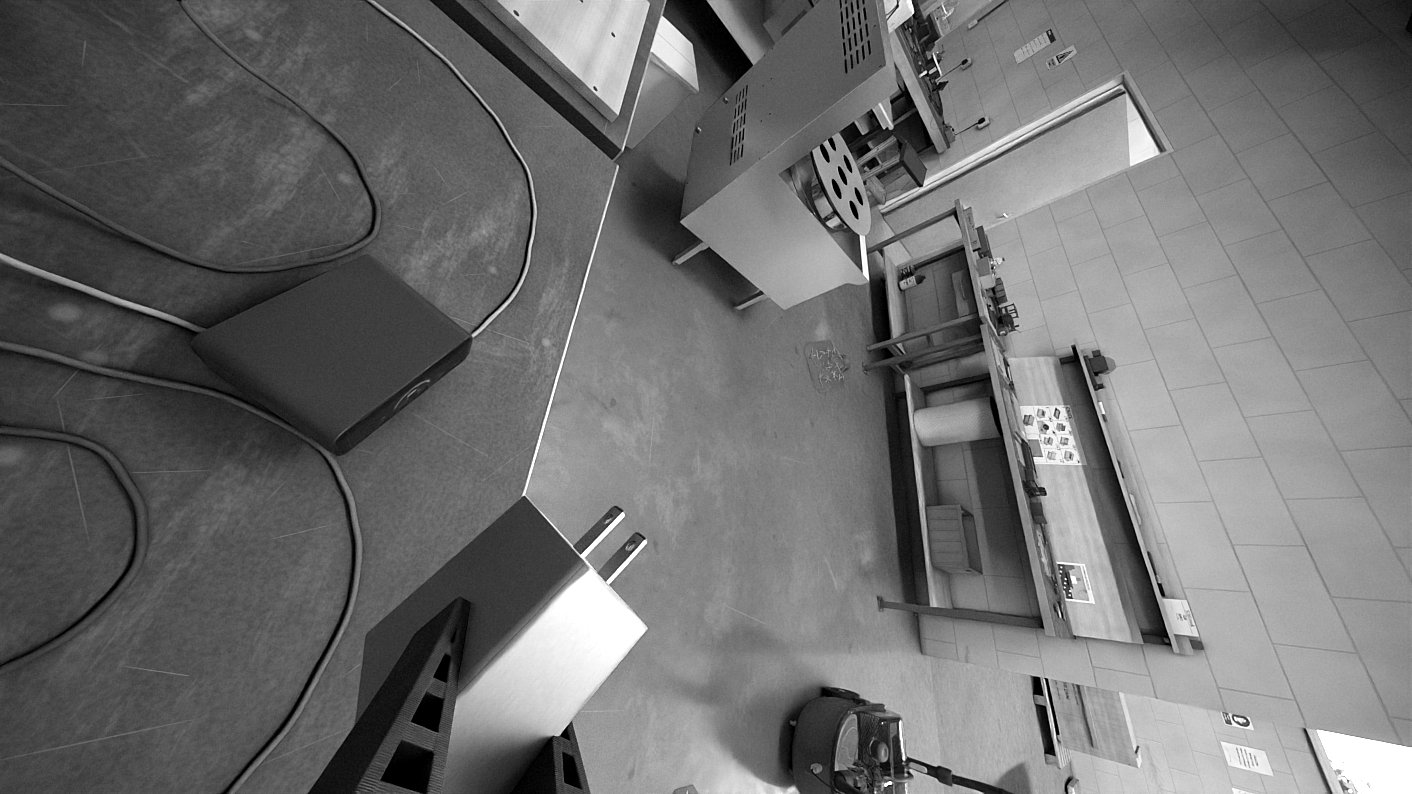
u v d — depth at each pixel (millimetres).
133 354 241
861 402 3164
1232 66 2888
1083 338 2916
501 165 441
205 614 238
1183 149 2911
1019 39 4228
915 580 3097
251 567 254
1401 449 1906
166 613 229
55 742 198
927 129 4149
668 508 1601
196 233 270
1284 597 1978
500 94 461
